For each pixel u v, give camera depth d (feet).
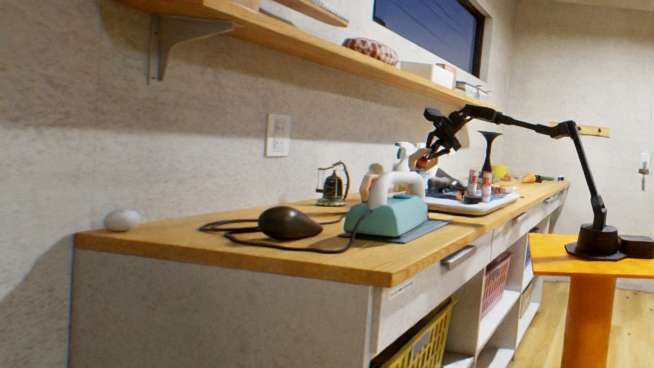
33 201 2.061
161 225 2.531
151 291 2.223
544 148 10.070
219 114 2.956
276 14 3.329
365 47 3.864
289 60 3.508
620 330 7.709
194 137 2.801
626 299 9.418
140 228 2.424
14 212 2.000
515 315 6.161
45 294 2.145
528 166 10.111
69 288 2.238
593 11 9.851
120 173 2.408
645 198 10.016
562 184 8.772
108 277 2.231
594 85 9.937
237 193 3.168
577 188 10.082
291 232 2.471
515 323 6.167
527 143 10.084
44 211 2.105
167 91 2.605
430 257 2.590
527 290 7.566
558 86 9.979
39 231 2.095
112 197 2.383
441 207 3.958
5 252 1.986
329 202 3.670
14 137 1.972
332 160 4.174
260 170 3.348
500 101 9.522
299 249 2.331
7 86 1.931
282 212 2.443
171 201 2.703
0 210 1.954
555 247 4.006
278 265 2.182
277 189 3.538
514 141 10.096
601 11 9.842
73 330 2.256
